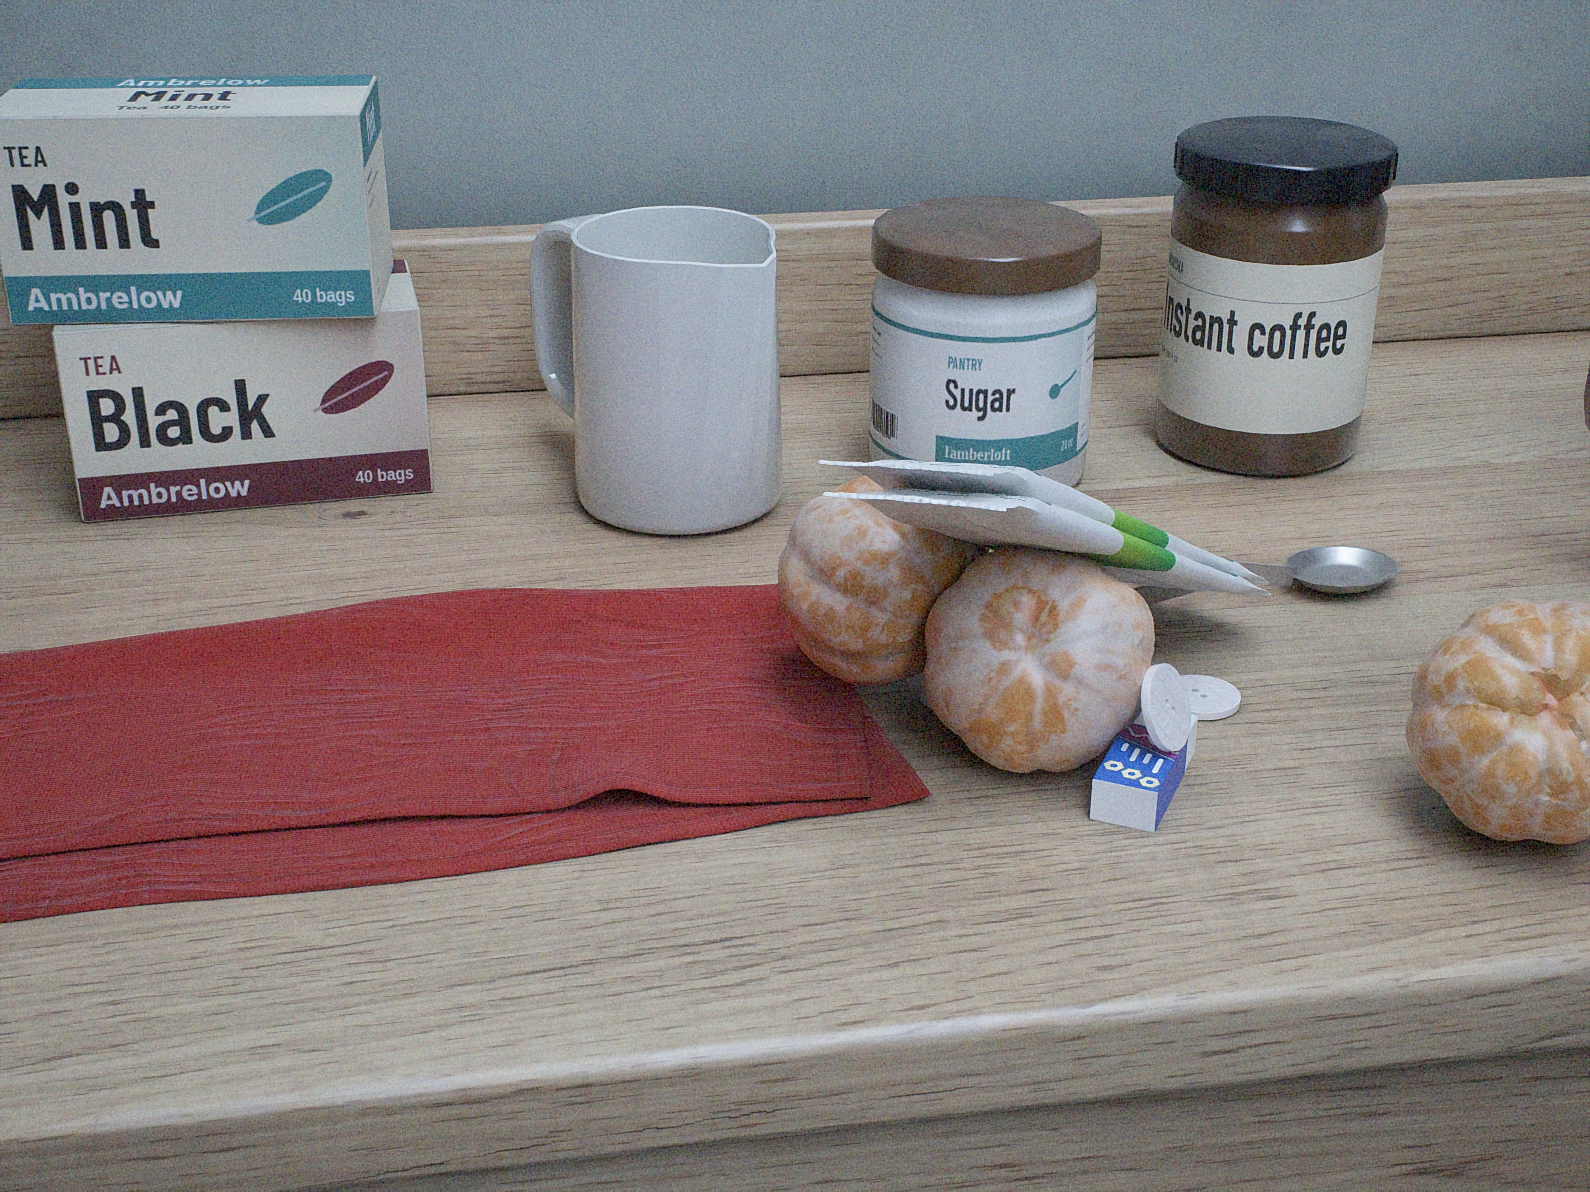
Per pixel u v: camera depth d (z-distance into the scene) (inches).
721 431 29.28
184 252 29.14
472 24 34.45
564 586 28.60
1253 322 31.09
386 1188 19.83
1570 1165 22.42
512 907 21.58
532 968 20.62
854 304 35.94
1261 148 30.73
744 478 29.81
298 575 28.90
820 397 35.42
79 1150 18.65
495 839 22.70
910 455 30.98
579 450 30.39
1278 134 31.53
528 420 34.39
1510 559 29.49
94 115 28.28
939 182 36.99
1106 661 22.78
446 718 25.06
